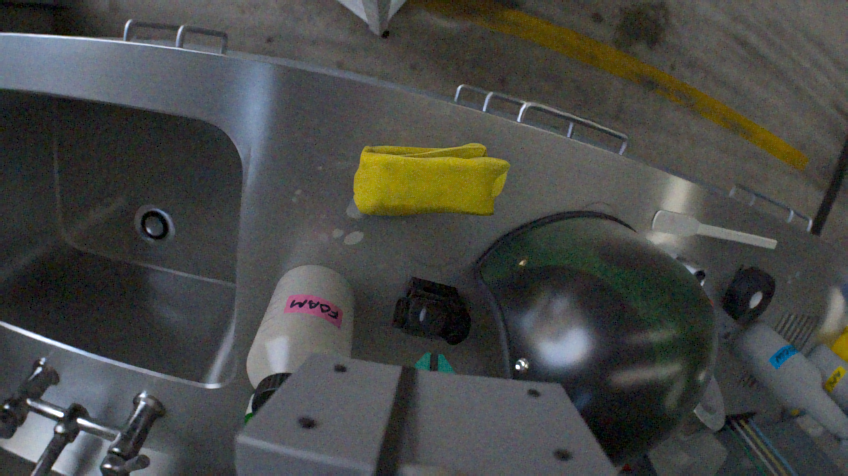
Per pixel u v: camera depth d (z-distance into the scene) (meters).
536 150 0.399
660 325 0.272
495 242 0.437
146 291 0.610
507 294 0.357
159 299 0.605
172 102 0.340
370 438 0.131
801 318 0.590
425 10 1.114
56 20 0.948
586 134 1.321
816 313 0.587
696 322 0.278
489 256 0.430
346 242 0.419
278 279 0.429
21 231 0.504
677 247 0.469
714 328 0.292
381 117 0.371
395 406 0.151
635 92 1.272
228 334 0.587
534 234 0.408
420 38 1.148
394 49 1.154
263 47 1.107
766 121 1.359
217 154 0.605
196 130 0.584
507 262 0.394
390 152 0.376
